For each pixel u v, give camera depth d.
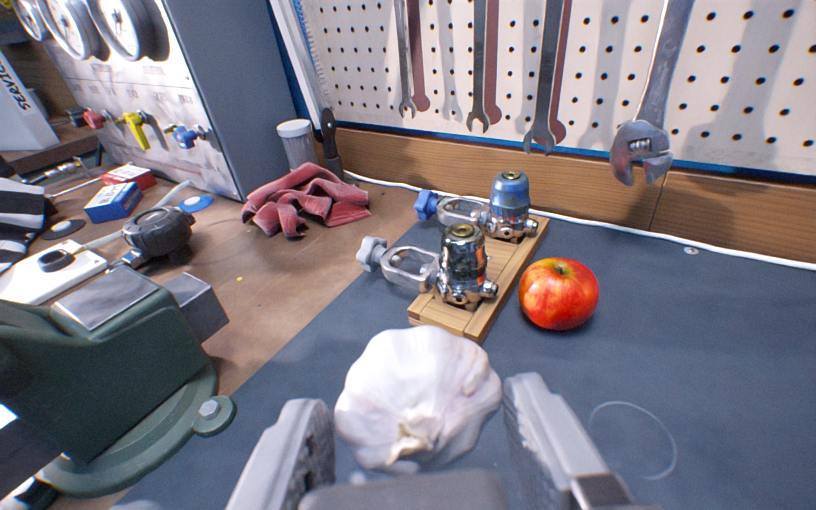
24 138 1.000
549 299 0.323
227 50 0.541
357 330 0.379
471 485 0.057
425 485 0.058
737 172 0.401
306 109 0.696
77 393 0.252
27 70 1.260
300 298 0.430
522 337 0.352
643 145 0.370
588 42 0.387
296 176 0.565
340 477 0.268
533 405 0.111
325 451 0.130
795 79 0.323
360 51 0.537
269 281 0.461
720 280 0.387
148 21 0.496
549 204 0.510
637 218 0.458
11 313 0.244
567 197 0.491
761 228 0.395
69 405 0.250
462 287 0.347
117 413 0.277
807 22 0.302
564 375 0.316
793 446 0.256
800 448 0.255
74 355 0.245
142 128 0.680
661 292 0.381
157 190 0.718
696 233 0.432
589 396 0.299
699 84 0.358
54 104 1.296
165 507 0.263
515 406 0.117
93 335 0.255
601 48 0.384
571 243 0.460
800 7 0.300
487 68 0.455
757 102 0.343
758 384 0.294
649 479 0.249
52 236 0.599
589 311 0.328
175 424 0.299
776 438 0.261
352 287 0.433
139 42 0.498
